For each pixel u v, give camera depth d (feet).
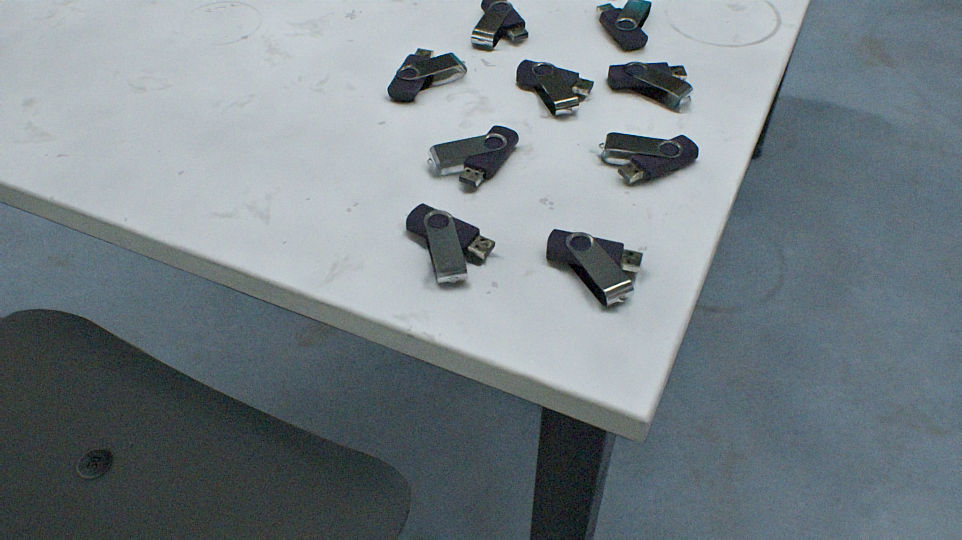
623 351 1.414
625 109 1.850
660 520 3.797
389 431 4.102
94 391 2.481
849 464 3.984
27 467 2.341
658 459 4.000
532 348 1.419
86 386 2.492
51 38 2.031
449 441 4.065
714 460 3.997
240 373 4.332
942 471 3.962
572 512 1.750
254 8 2.122
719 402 4.210
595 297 1.491
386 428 4.113
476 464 3.983
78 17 2.092
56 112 1.843
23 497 2.290
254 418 2.460
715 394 4.242
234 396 4.239
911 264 4.824
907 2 6.653
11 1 2.138
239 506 2.247
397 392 4.252
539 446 1.624
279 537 2.184
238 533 2.200
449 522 3.791
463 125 1.814
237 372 4.336
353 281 1.519
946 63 6.112
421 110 1.849
